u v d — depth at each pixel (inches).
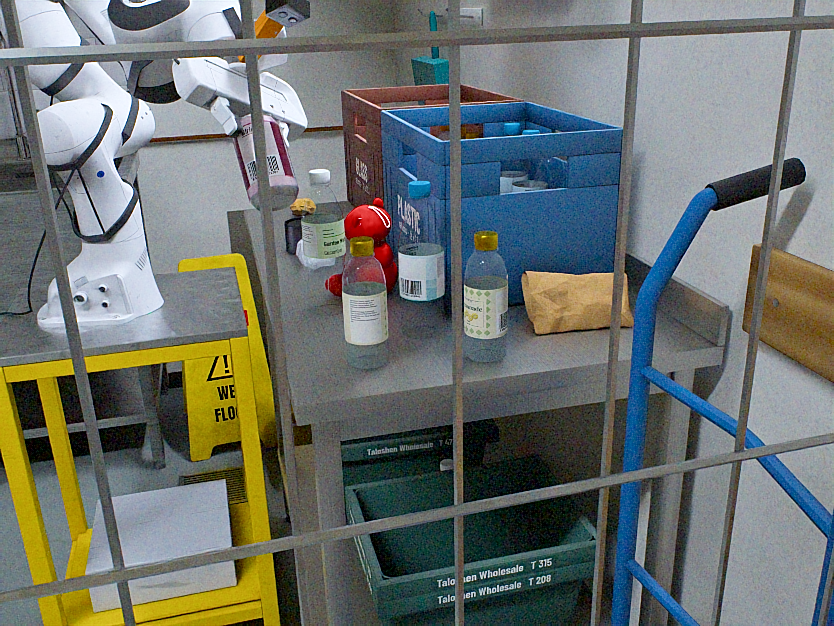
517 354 44.14
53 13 53.59
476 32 11.95
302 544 14.16
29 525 57.07
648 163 50.85
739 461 16.43
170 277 67.30
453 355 13.97
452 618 54.33
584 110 58.54
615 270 14.27
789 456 40.97
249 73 11.42
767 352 41.70
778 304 39.18
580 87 58.73
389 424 42.51
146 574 13.52
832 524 25.59
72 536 73.21
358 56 111.19
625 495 40.61
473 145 46.53
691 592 51.86
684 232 35.85
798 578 41.40
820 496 39.09
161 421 111.27
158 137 108.44
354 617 62.37
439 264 45.10
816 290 36.55
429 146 48.01
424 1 95.25
